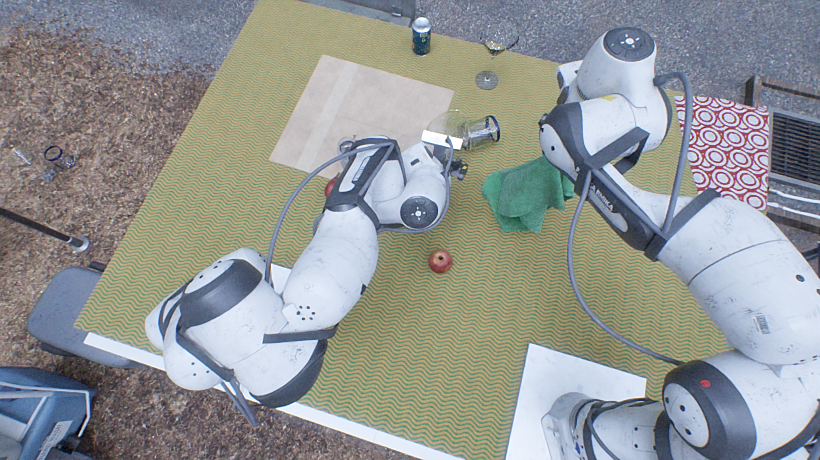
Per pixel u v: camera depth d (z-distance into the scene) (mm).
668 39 2591
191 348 540
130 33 2604
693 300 1184
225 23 2632
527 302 1181
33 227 1863
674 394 474
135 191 2240
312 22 1524
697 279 475
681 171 449
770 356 423
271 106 1402
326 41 1495
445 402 1093
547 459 1036
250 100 1410
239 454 1818
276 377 536
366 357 1131
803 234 2162
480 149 1347
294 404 1094
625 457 676
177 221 1263
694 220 477
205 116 1388
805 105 2377
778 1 2696
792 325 403
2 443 1494
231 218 1266
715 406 432
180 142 1355
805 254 1579
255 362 520
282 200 1286
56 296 1809
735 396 431
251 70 1452
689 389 456
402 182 833
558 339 1147
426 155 873
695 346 1141
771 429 424
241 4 2685
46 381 1717
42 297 1808
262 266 828
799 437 425
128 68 2514
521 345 1142
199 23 2631
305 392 567
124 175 2273
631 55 569
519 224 1249
